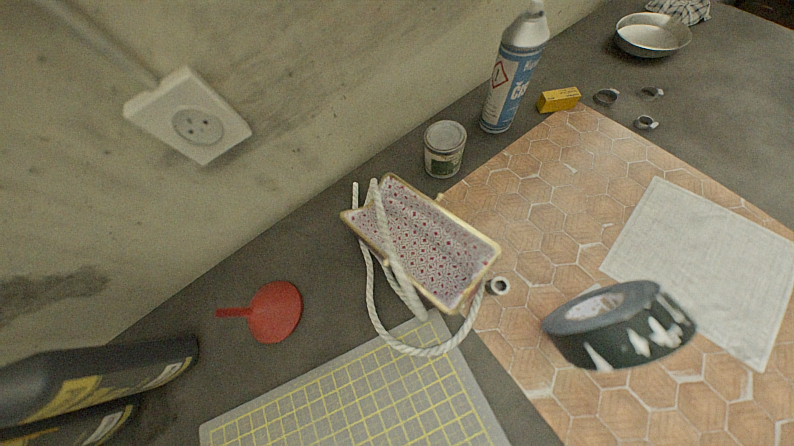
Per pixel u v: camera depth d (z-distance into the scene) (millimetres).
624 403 244
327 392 302
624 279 291
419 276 341
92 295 331
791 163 305
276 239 420
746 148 327
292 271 388
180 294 411
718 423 220
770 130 330
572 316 257
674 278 280
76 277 295
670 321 168
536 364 275
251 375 332
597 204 337
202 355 357
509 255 332
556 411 253
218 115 237
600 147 373
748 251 274
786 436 202
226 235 409
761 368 228
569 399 255
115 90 193
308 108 320
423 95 436
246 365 339
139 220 293
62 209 231
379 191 310
